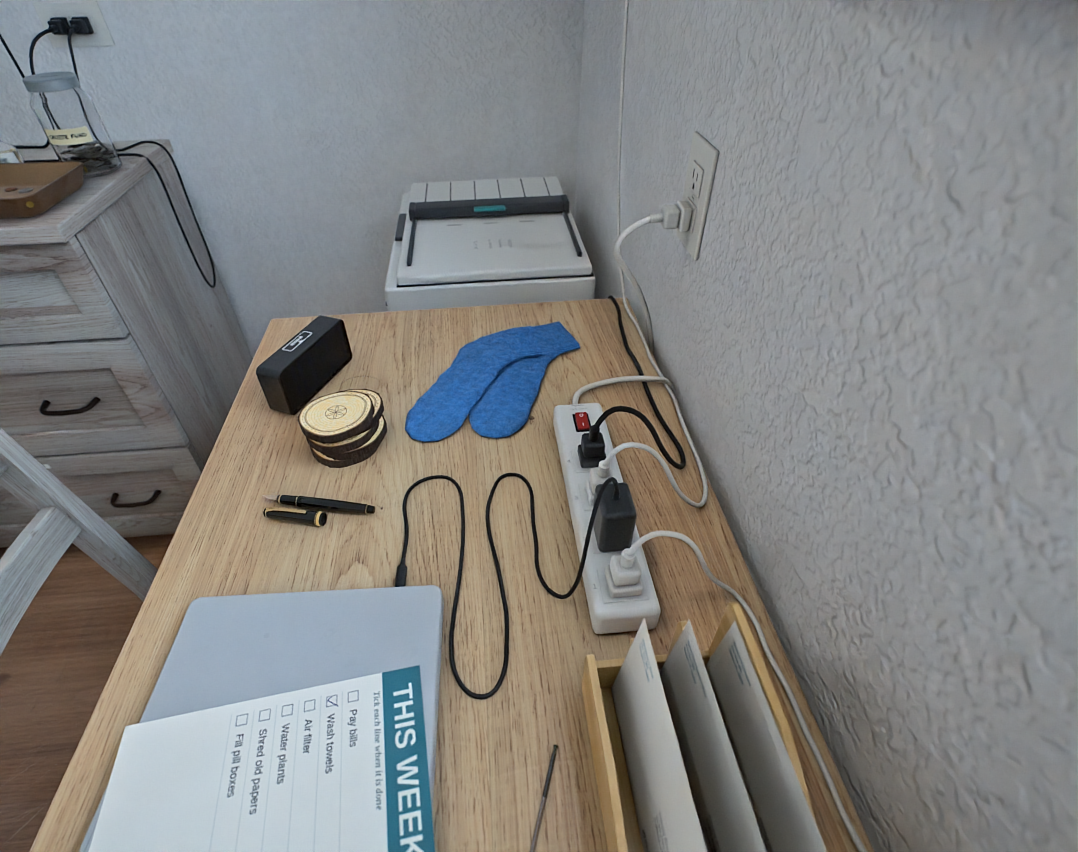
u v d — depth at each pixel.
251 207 1.352
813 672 0.462
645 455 0.646
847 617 0.411
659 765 0.342
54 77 0.960
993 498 0.283
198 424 1.285
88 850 0.364
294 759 0.401
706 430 0.658
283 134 1.255
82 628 1.321
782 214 0.460
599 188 1.128
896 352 0.343
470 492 0.609
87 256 0.961
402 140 1.284
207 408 1.331
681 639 0.385
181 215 1.274
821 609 0.444
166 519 1.379
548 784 0.401
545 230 1.066
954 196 0.294
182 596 0.521
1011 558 0.276
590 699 0.406
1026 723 0.275
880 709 0.382
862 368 0.375
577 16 1.159
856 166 0.367
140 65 1.150
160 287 1.170
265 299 1.512
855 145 0.366
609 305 0.892
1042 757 0.268
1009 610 0.279
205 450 1.308
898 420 0.345
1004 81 0.262
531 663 0.470
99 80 1.161
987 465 0.285
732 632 0.375
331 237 1.418
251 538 0.568
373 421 0.641
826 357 0.414
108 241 1.016
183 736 0.413
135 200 1.106
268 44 1.145
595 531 0.514
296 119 1.238
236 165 1.288
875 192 0.351
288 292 1.505
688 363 0.701
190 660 0.456
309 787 0.388
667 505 0.592
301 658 0.456
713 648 0.417
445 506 0.596
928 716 0.338
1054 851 0.265
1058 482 0.250
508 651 0.475
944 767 0.329
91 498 1.320
